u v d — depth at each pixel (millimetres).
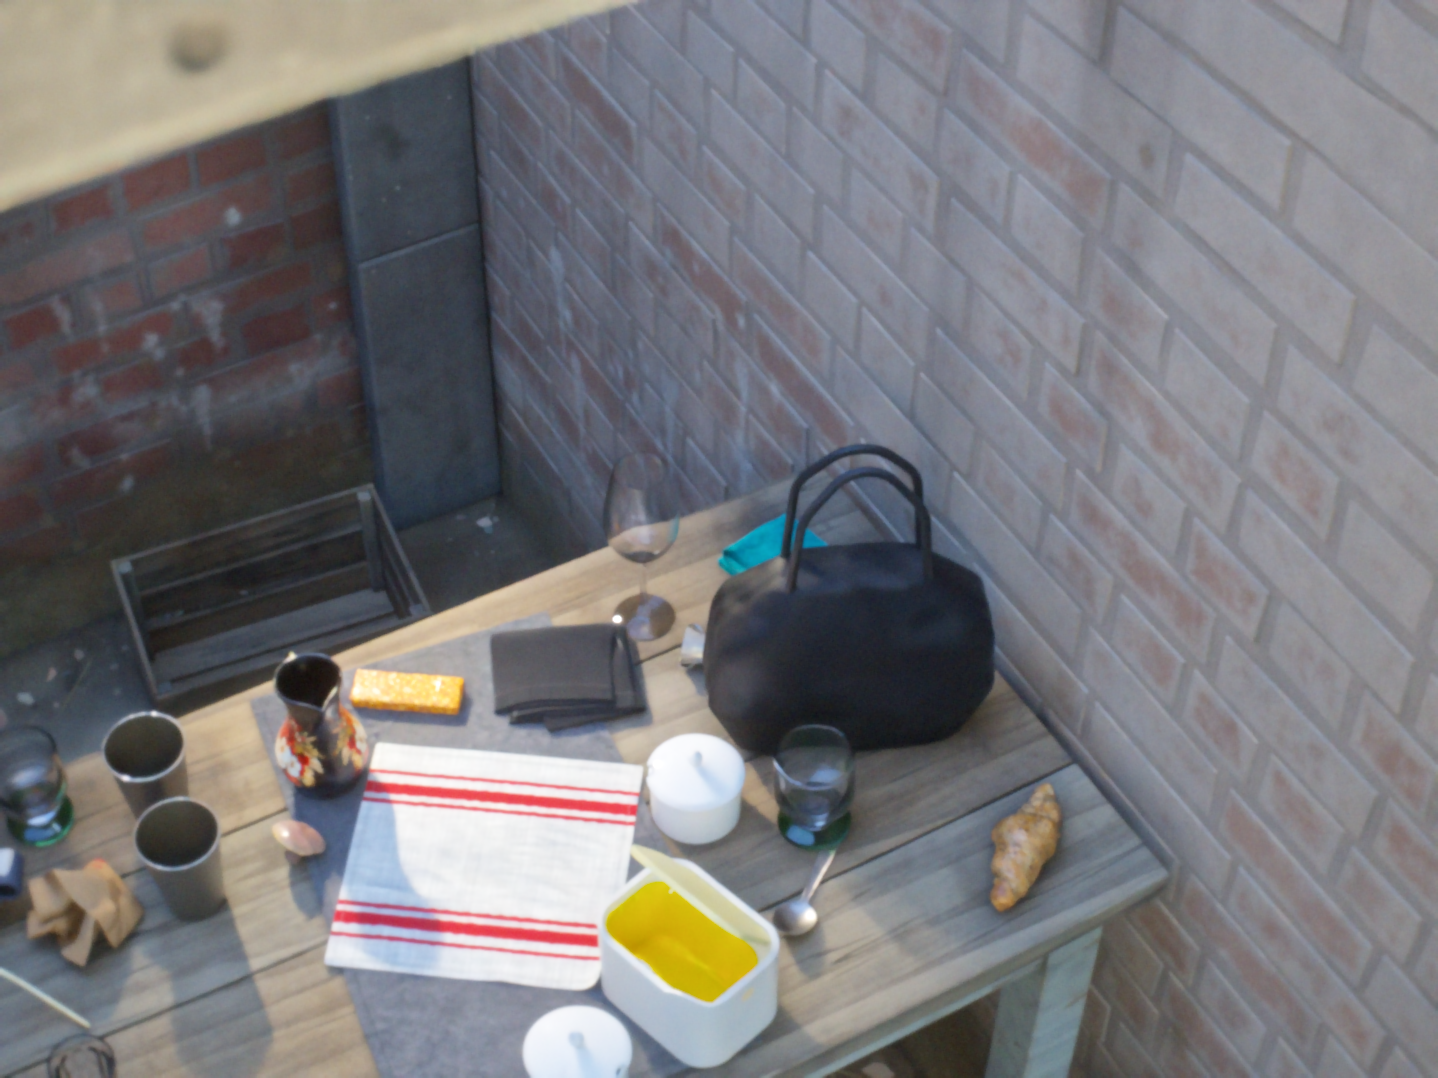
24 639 3826
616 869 2320
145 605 3751
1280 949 2261
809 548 2322
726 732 2455
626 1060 2089
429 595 3949
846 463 2782
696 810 2306
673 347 3151
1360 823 2054
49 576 3768
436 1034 2176
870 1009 2211
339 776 2338
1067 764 2432
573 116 3179
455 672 2503
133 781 2257
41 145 136
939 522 2621
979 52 2175
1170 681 2277
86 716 3742
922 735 2422
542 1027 2108
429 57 154
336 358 3809
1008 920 2287
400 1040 2170
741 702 2353
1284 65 1768
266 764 2413
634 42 2894
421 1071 2146
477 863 2320
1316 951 2205
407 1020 2186
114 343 3539
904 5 2262
